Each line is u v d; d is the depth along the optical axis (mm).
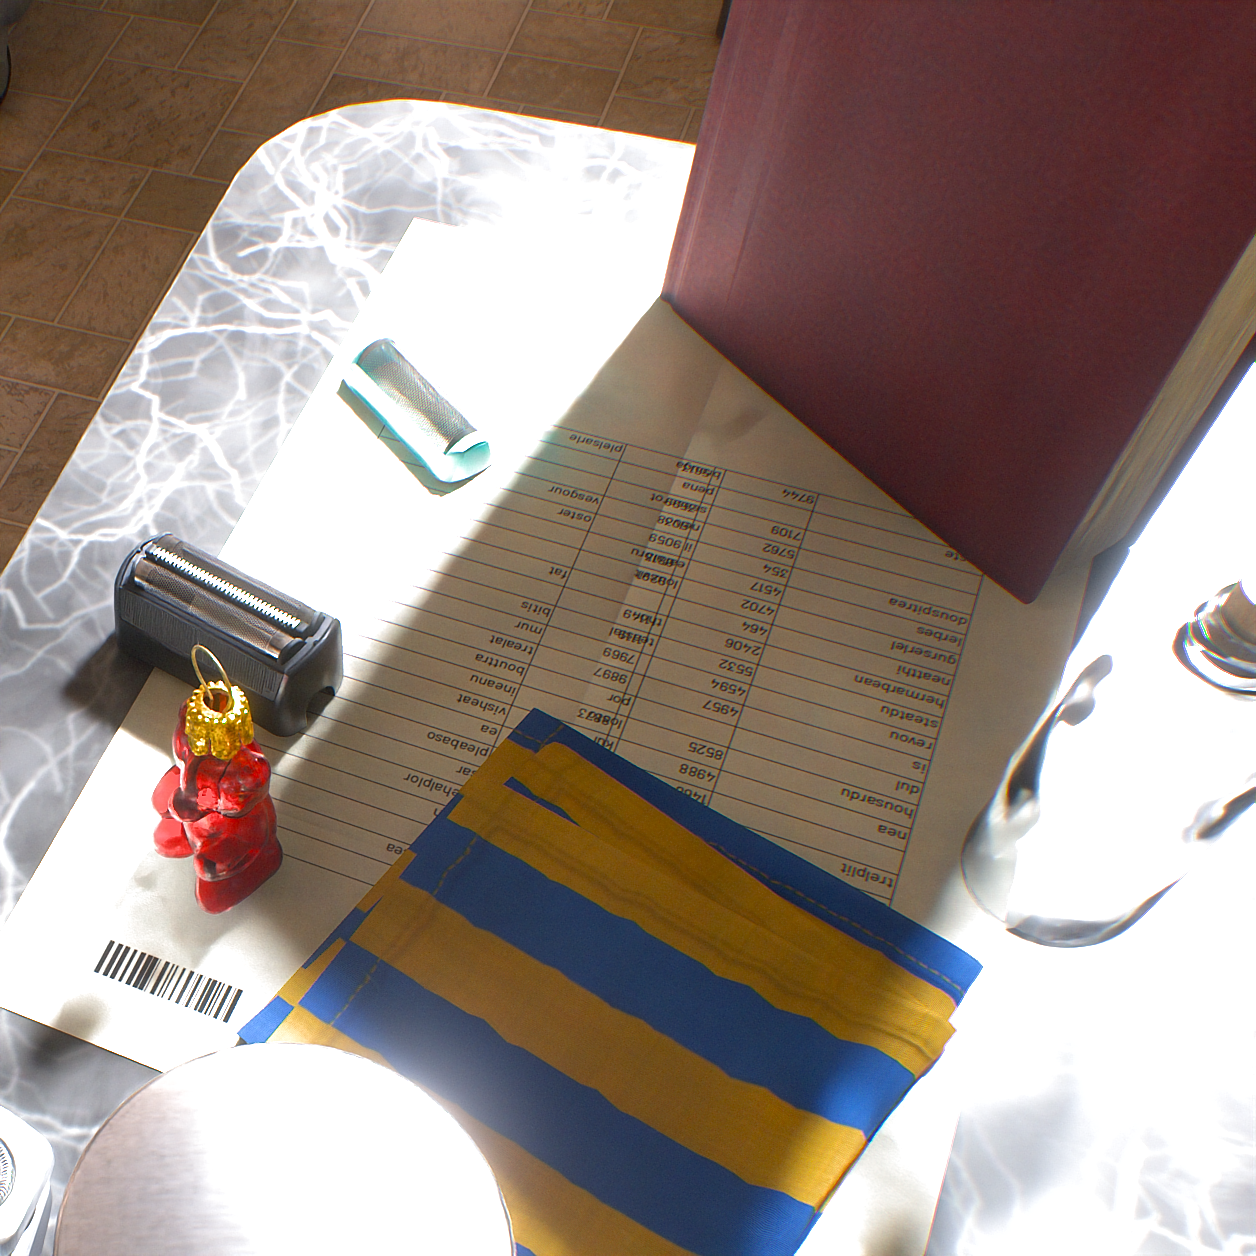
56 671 424
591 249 492
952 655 403
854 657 405
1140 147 325
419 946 368
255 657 393
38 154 2075
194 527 446
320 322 485
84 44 2192
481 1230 221
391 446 456
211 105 2099
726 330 457
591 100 2042
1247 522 418
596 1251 326
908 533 425
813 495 434
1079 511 381
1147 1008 351
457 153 521
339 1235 217
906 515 428
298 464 455
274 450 459
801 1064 345
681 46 2084
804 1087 342
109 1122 235
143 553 411
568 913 369
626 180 508
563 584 425
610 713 403
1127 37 317
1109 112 327
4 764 410
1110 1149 336
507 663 413
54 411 1829
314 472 453
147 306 1908
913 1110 343
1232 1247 324
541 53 2100
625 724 401
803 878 372
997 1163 336
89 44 2191
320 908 380
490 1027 356
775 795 386
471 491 445
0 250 1982
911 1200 333
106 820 398
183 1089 235
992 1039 351
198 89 2119
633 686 406
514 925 369
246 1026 361
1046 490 386
